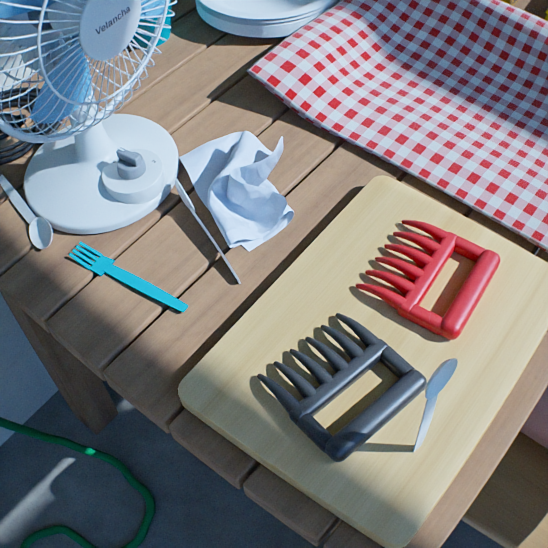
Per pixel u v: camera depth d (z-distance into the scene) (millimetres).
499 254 704
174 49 972
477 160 794
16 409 1384
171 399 645
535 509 839
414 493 558
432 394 498
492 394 609
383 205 750
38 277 738
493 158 796
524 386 633
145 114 888
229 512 1315
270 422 606
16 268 747
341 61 885
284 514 574
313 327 663
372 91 876
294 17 937
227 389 627
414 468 572
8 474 1371
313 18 951
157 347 680
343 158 823
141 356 674
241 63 944
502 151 805
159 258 746
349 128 837
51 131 872
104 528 1299
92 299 717
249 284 720
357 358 622
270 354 647
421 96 872
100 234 770
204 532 1292
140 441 1415
